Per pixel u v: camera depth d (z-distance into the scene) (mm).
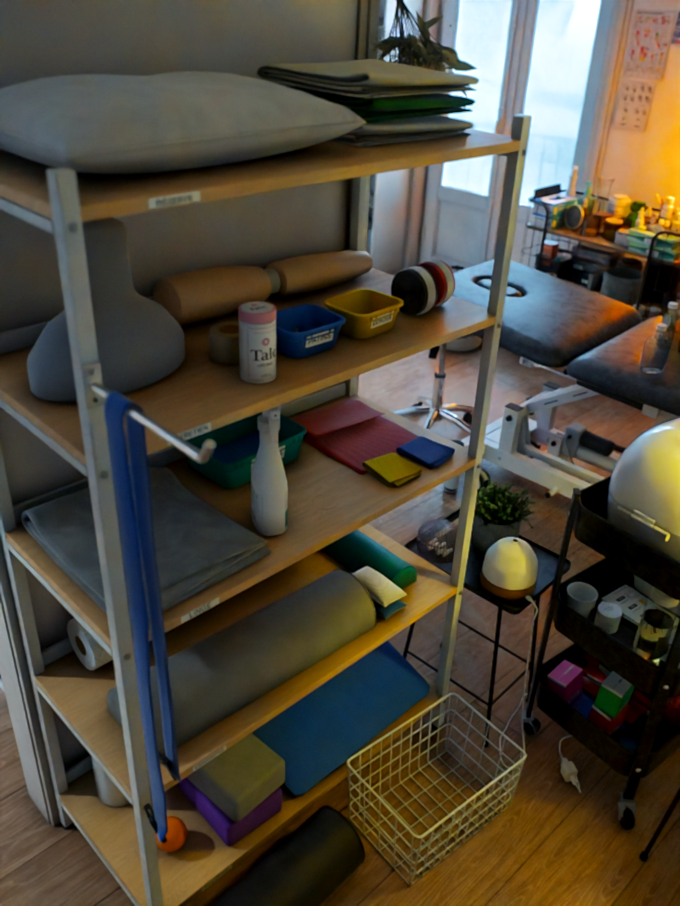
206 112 1061
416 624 2568
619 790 2067
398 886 1823
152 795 1338
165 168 1061
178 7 1367
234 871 1837
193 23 1397
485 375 1678
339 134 1231
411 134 1405
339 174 1175
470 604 2662
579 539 1834
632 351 2681
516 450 3158
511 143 1430
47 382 1189
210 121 1063
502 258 1554
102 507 1107
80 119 965
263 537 1495
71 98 1020
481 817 1983
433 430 3686
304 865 1706
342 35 1627
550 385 3241
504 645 2503
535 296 3037
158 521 1490
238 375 1322
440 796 2029
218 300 1476
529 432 3152
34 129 987
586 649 1914
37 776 1840
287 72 1393
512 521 2068
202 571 1376
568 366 2646
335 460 1745
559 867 1879
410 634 2236
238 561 1413
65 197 903
